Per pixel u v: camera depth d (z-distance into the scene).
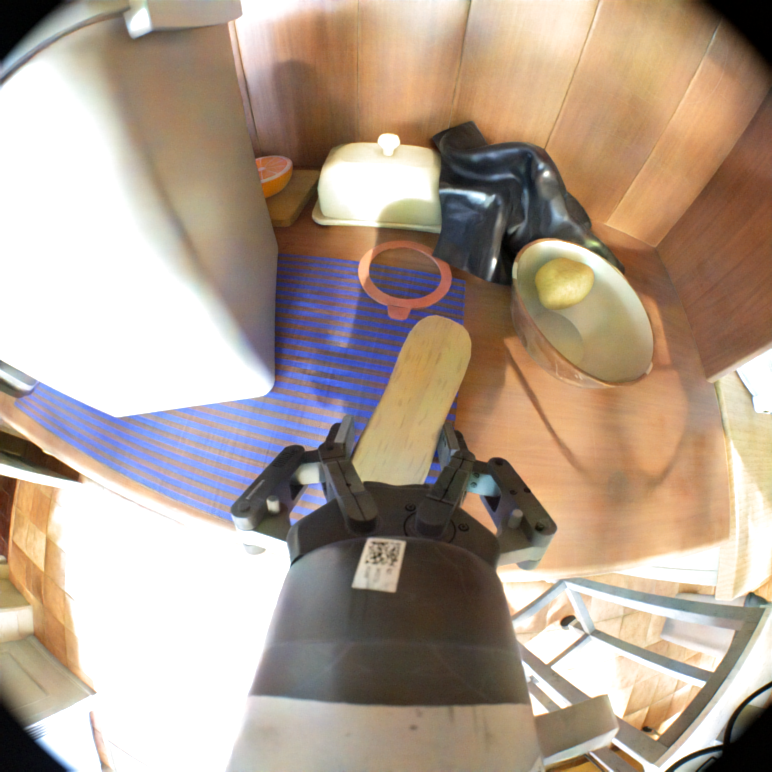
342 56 0.215
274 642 0.051
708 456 0.221
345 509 0.105
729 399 0.253
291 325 0.255
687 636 0.593
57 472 0.941
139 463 0.200
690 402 0.247
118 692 0.545
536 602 0.728
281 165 0.289
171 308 0.111
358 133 0.318
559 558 0.189
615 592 0.525
